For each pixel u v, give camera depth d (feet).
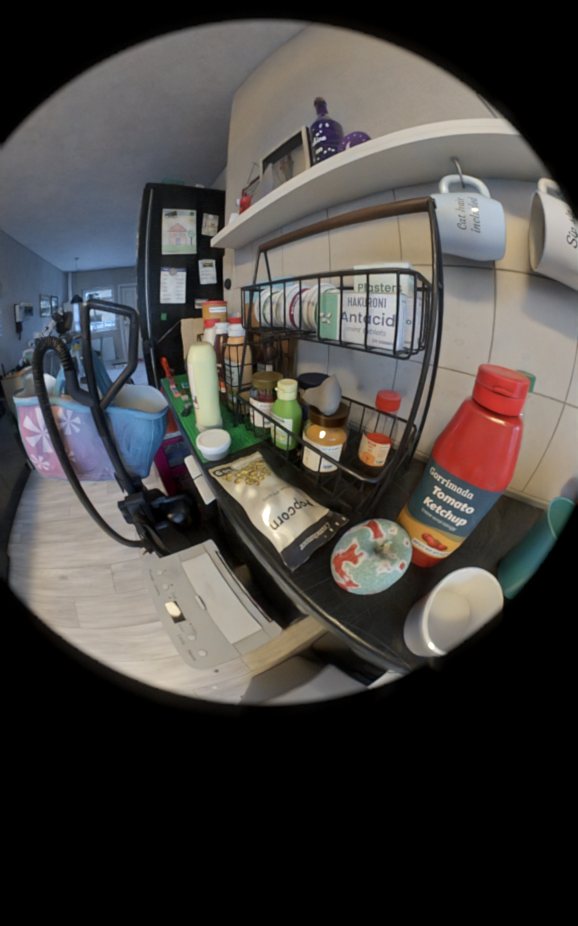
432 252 0.417
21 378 3.759
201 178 4.711
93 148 1.849
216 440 1.052
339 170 0.682
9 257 3.071
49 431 0.983
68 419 1.211
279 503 0.626
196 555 1.223
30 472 2.694
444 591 0.183
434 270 0.421
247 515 0.690
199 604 0.761
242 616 0.695
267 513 0.595
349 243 1.084
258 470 0.808
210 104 1.788
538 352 0.325
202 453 1.032
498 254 0.329
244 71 0.994
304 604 0.334
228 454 1.085
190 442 1.186
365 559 0.315
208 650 0.367
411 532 0.392
